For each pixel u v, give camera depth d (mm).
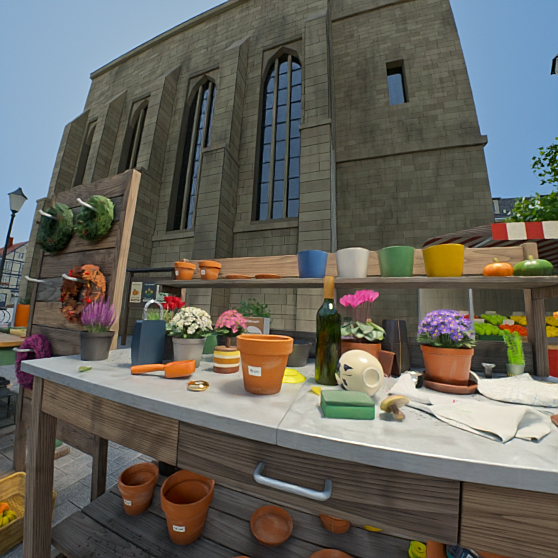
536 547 244
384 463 293
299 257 908
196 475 806
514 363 646
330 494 314
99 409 529
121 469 1293
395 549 650
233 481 391
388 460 292
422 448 293
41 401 615
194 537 663
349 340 681
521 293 4678
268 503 842
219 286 1074
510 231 2241
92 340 698
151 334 674
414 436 326
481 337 2922
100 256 1084
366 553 640
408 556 624
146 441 469
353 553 641
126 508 738
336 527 718
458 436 323
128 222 1065
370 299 684
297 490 319
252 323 1007
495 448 286
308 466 354
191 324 701
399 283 760
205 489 771
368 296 659
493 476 250
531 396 440
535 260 653
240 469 390
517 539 253
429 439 317
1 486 931
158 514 755
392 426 359
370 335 600
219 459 406
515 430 313
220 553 631
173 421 453
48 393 608
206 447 418
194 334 739
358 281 791
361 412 385
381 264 822
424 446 298
